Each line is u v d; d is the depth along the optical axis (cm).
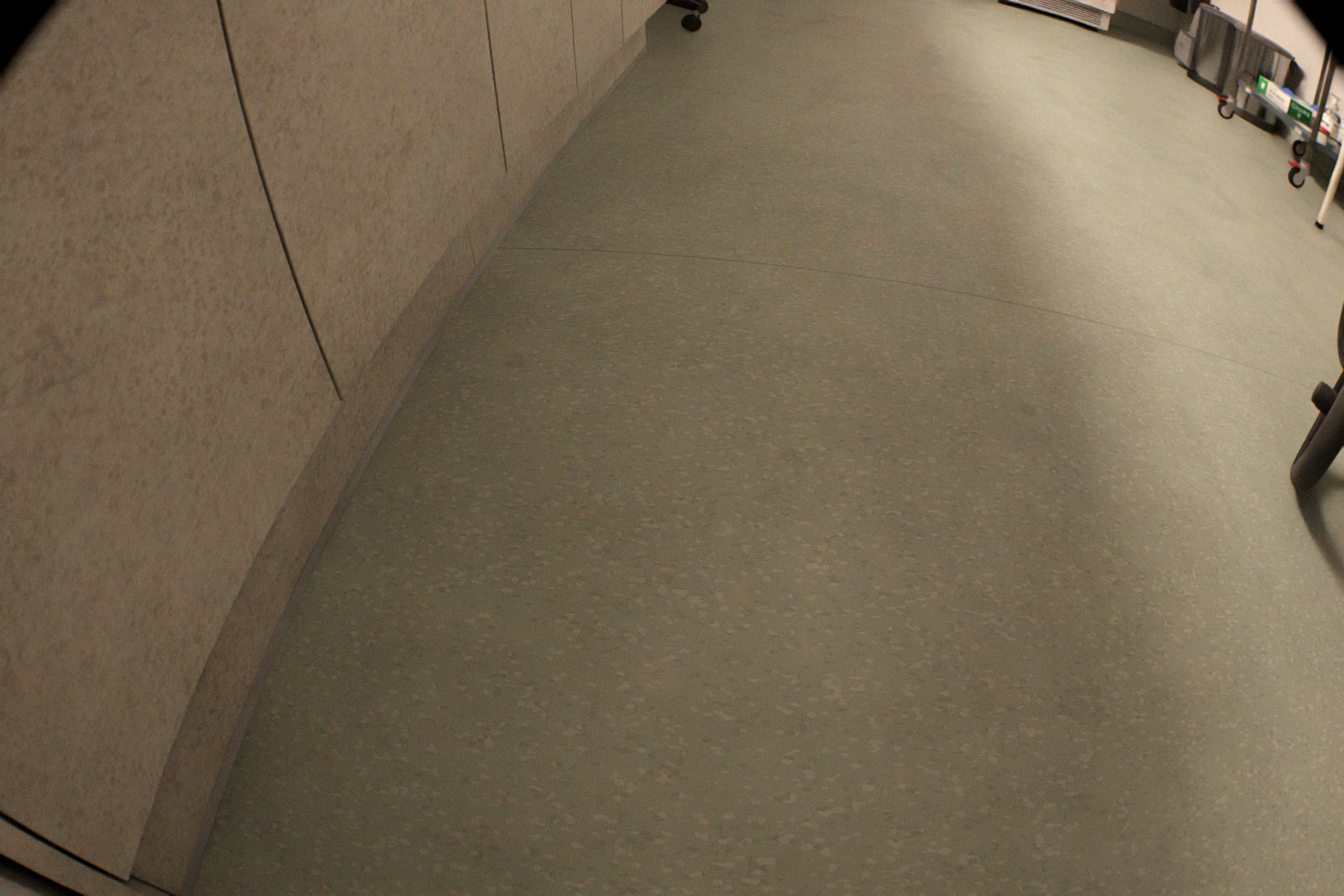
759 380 77.2
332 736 53.3
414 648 58.4
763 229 96.8
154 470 34.0
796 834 48.9
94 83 21.4
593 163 111.7
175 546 36.6
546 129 104.7
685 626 59.6
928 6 217.7
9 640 23.2
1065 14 240.7
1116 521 65.2
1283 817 44.2
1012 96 146.6
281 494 47.7
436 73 56.3
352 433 67.7
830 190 105.0
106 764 30.1
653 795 51.0
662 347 80.7
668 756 52.9
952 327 83.5
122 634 32.1
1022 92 150.3
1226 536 63.6
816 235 96.0
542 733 54.0
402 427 74.2
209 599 40.3
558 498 67.8
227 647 50.8
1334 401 58.9
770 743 53.3
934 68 155.6
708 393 76.0
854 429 72.7
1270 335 88.3
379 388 71.7
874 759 52.1
